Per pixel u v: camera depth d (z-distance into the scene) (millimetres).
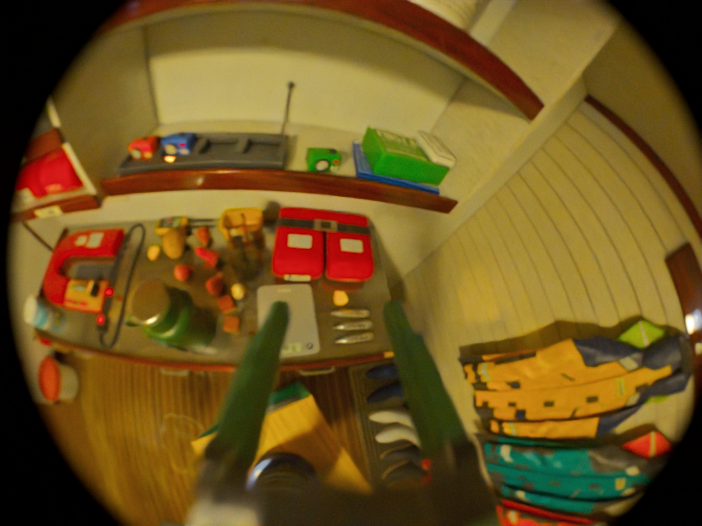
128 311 368
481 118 334
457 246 1007
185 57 177
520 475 403
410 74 341
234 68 250
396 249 1096
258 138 313
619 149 259
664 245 175
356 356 593
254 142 317
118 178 169
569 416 348
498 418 613
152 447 536
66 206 108
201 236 548
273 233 693
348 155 410
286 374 1185
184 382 883
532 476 356
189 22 115
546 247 569
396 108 425
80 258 308
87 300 278
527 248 644
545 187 549
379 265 786
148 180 204
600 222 374
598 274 386
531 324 612
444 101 409
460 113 386
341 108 407
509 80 172
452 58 157
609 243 349
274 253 569
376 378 1275
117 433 426
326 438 414
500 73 165
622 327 292
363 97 389
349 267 632
